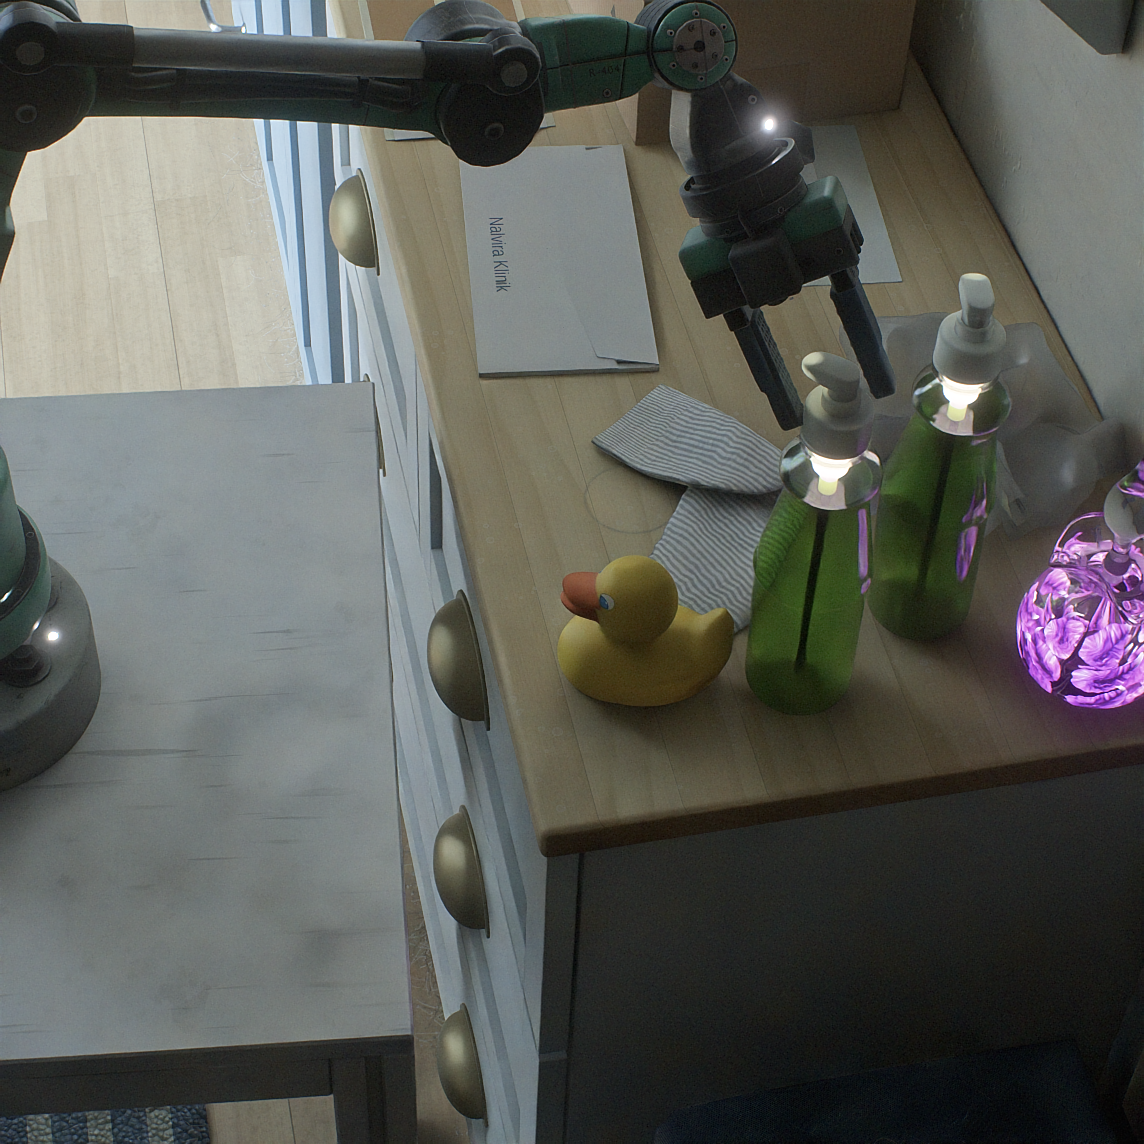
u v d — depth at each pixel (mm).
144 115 990
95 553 1310
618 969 1330
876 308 1495
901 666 1296
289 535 1323
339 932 1148
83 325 2676
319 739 1227
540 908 1293
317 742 1226
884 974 1396
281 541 1320
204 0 2760
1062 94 1434
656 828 1229
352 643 1271
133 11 3089
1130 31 1327
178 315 2692
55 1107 1131
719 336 1473
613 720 1265
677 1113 1303
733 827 1244
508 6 1702
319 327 2329
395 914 1156
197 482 1349
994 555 1354
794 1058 1448
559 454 1399
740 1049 1426
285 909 1155
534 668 1287
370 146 1593
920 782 1249
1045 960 1425
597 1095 1430
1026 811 1299
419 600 1794
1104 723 1273
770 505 1369
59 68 937
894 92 1623
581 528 1359
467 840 1570
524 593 1324
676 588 1233
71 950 1136
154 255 2761
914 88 1654
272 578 1301
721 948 1337
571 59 1042
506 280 1497
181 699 1242
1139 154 1338
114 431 1375
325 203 2016
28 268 2739
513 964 1452
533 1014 1386
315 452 1368
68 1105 1130
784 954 1356
